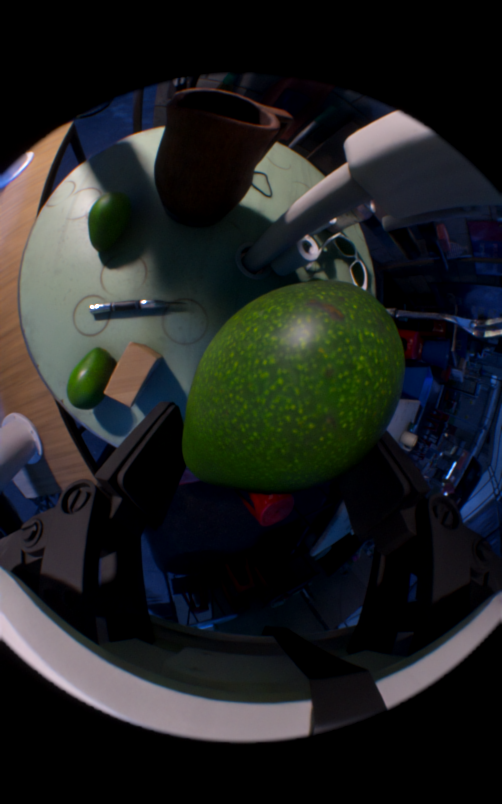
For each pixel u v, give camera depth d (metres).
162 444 0.053
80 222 0.104
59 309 0.145
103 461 0.360
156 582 1.567
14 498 0.604
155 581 1.551
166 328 0.220
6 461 0.127
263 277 0.242
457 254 0.403
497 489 1.204
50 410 0.224
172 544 1.380
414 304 1.646
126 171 0.086
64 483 0.270
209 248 0.198
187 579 1.765
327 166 0.342
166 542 1.341
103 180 0.079
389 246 0.883
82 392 0.154
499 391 1.985
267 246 0.168
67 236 0.105
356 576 2.287
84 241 0.122
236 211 0.183
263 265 0.216
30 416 0.204
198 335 0.241
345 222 0.196
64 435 0.249
